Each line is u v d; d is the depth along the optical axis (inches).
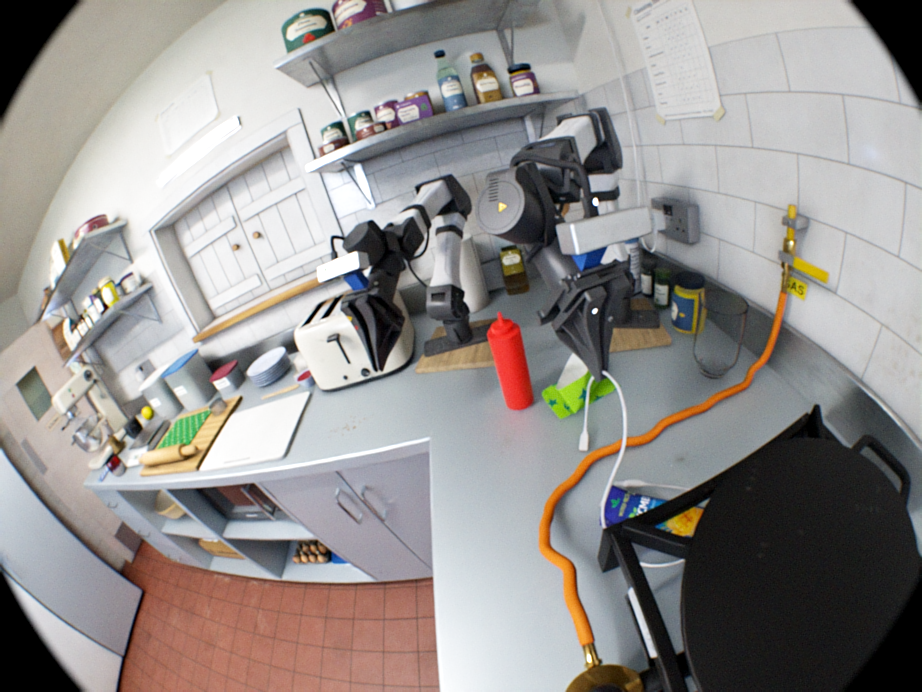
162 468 25.95
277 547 44.41
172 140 25.80
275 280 44.42
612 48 19.39
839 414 9.67
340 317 28.20
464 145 33.68
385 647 32.83
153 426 34.02
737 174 15.00
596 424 19.18
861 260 6.94
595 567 11.69
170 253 35.96
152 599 35.51
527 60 28.28
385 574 38.42
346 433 25.46
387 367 30.74
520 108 26.21
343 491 26.83
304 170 32.44
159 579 41.67
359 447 23.57
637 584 7.50
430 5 18.03
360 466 23.71
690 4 9.11
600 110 15.26
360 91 28.81
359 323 19.24
